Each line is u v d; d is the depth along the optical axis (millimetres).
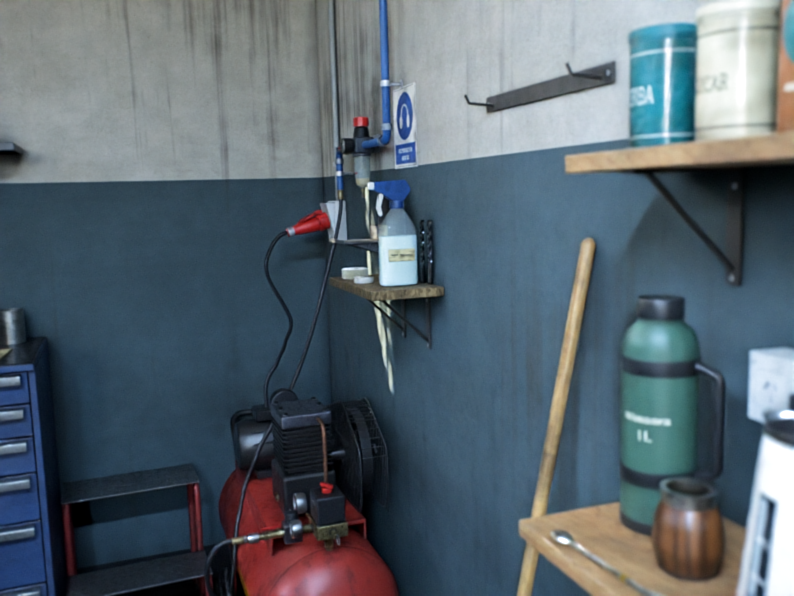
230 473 2834
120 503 2715
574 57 1259
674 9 1034
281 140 2754
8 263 2508
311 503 1958
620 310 1191
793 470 645
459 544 1860
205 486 2809
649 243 1115
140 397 2695
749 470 968
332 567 1919
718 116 801
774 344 916
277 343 2836
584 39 1229
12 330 2425
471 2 1591
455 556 1889
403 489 2219
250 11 2667
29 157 2492
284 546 2035
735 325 971
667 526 851
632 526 977
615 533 972
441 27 1739
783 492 653
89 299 2602
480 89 1581
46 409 2383
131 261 2632
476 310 1674
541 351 1426
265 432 2398
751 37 777
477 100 1597
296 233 2546
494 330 1600
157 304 2678
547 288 1389
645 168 853
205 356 2754
